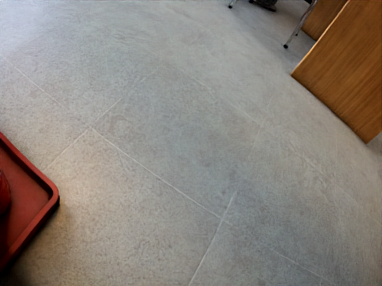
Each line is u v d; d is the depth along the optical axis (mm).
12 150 460
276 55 1269
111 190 541
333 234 701
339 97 1113
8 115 532
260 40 1304
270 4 1832
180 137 697
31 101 582
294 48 1476
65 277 395
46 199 462
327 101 1165
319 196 774
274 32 1497
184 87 820
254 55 1154
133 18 968
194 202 599
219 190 644
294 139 892
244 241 583
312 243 650
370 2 731
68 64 699
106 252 459
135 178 579
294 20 1979
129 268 456
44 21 776
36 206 445
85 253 441
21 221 413
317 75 1110
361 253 699
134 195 555
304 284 559
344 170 927
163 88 782
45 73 648
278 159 795
